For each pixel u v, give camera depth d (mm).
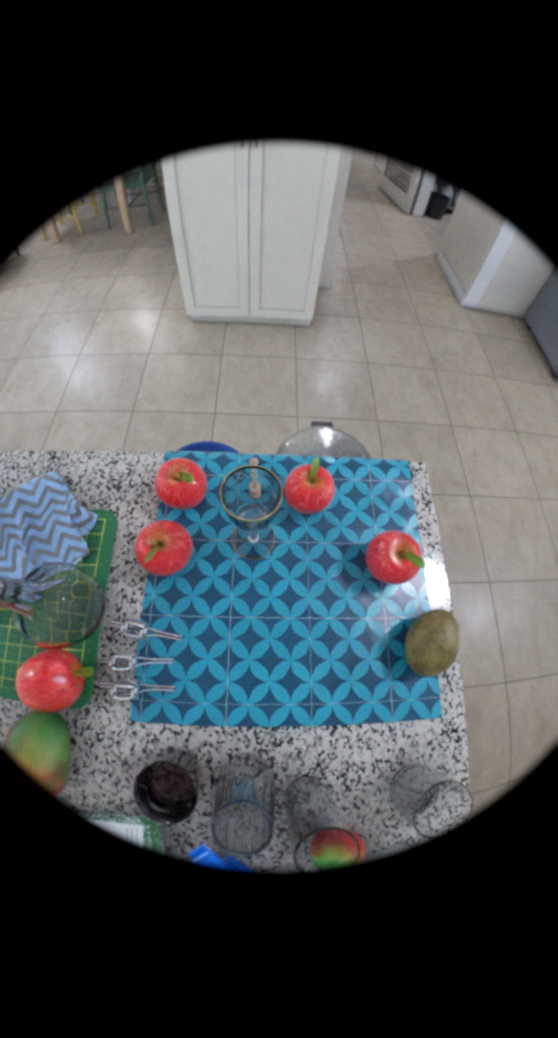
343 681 436
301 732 408
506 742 1164
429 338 2113
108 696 410
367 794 378
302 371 1901
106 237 2498
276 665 440
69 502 492
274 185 1261
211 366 1877
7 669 406
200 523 517
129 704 408
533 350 2183
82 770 367
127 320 2018
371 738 408
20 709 389
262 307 1877
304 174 1210
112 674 422
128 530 506
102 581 468
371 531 529
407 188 2828
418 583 498
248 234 1475
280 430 1719
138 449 1622
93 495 526
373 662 448
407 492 561
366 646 457
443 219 3070
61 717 364
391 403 1843
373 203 3057
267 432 1709
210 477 549
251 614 466
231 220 1413
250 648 447
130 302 2099
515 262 1917
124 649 436
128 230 2489
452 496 1620
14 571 437
